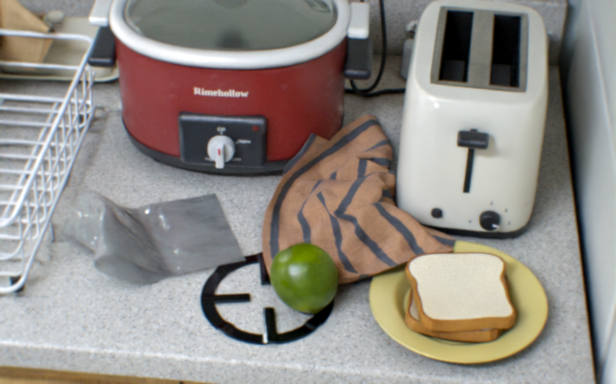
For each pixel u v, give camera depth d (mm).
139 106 1447
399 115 1601
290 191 1449
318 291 1261
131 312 1298
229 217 1427
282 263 1265
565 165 1522
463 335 1253
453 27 1467
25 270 1311
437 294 1284
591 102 1461
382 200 1387
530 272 1334
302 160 1473
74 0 1709
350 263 1364
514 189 1355
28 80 1647
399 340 1248
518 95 1311
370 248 1367
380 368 1241
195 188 1469
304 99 1420
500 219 1379
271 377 1254
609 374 1222
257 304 1312
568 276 1358
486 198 1362
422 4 1662
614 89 1312
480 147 1290
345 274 1311
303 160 1463
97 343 1261
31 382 1351
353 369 1240
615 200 1258
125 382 1341
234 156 1440
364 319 1297
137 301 1312
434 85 1323
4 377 1352
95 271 1348
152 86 1413
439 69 1369
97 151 1524
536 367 1247
